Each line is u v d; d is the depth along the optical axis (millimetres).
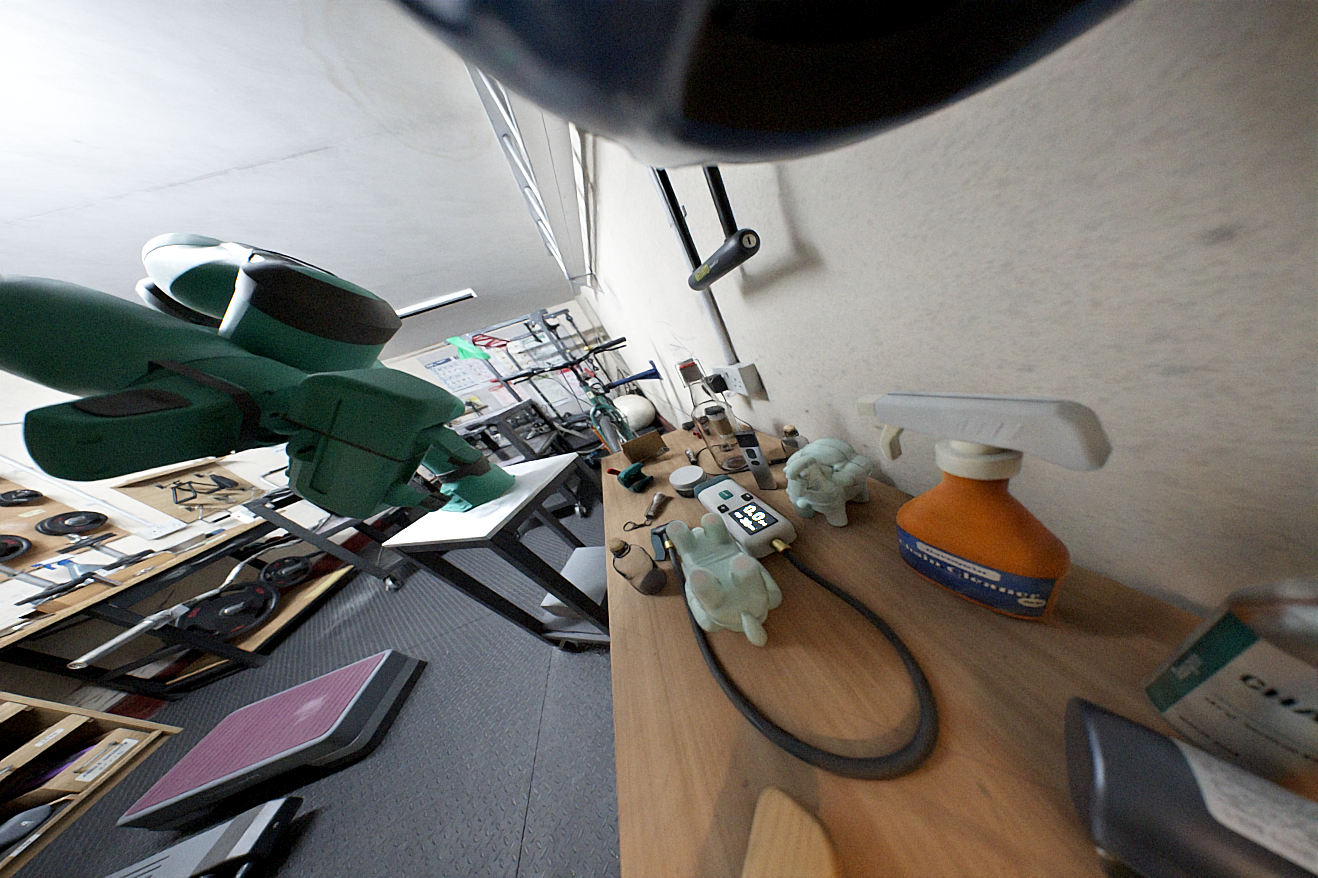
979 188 179
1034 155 155
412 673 1063
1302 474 141
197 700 1363
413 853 639
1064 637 173
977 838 124
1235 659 102
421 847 644
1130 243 145
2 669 1166
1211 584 191
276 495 1421
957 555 184
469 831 643
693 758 176
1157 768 104
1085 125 138
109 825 926
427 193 1358
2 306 155
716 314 571
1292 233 114
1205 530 179
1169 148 124
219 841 682
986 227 186
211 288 299
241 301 221
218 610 1504
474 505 687
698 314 665
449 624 1294
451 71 905
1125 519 210
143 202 976
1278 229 116
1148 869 96
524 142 596
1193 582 198
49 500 1449
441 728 875
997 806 130
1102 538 229
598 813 605
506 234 1940
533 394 4780
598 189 761
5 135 717
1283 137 106
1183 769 102
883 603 222
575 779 667
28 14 568
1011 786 133
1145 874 96
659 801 164
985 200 179
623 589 320
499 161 1316
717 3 103
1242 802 94
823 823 129
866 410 184
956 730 153
